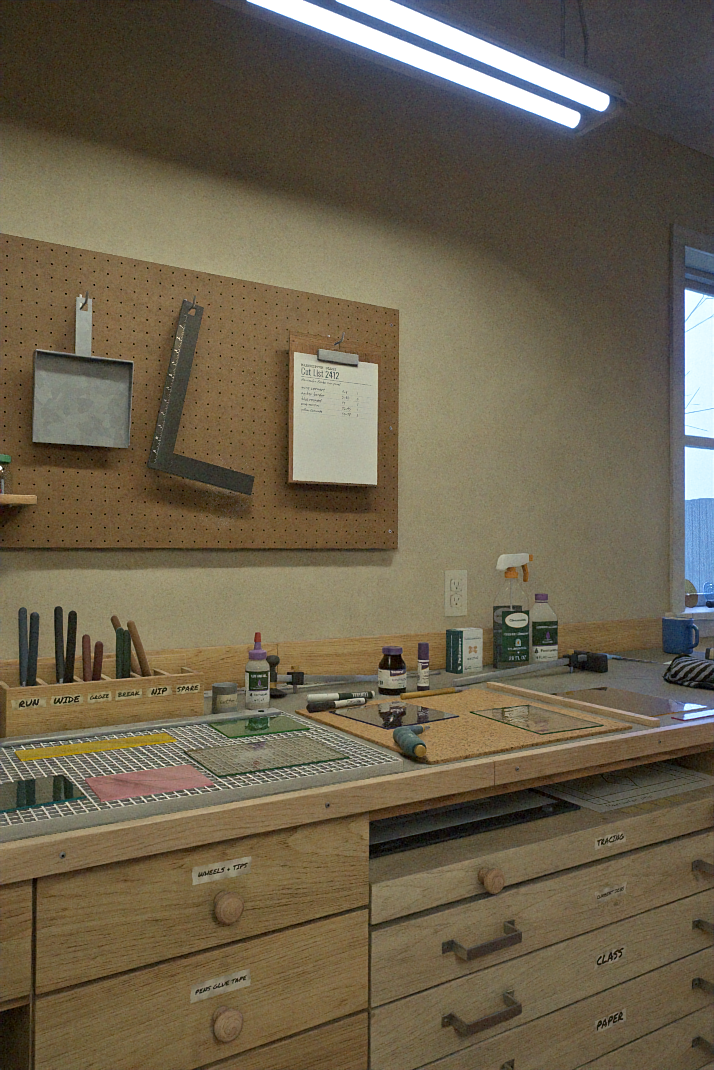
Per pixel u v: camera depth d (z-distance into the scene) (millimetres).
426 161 1965
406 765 1097
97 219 1547
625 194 2345
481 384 2050
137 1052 880
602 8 1858
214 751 1119
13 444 1441
